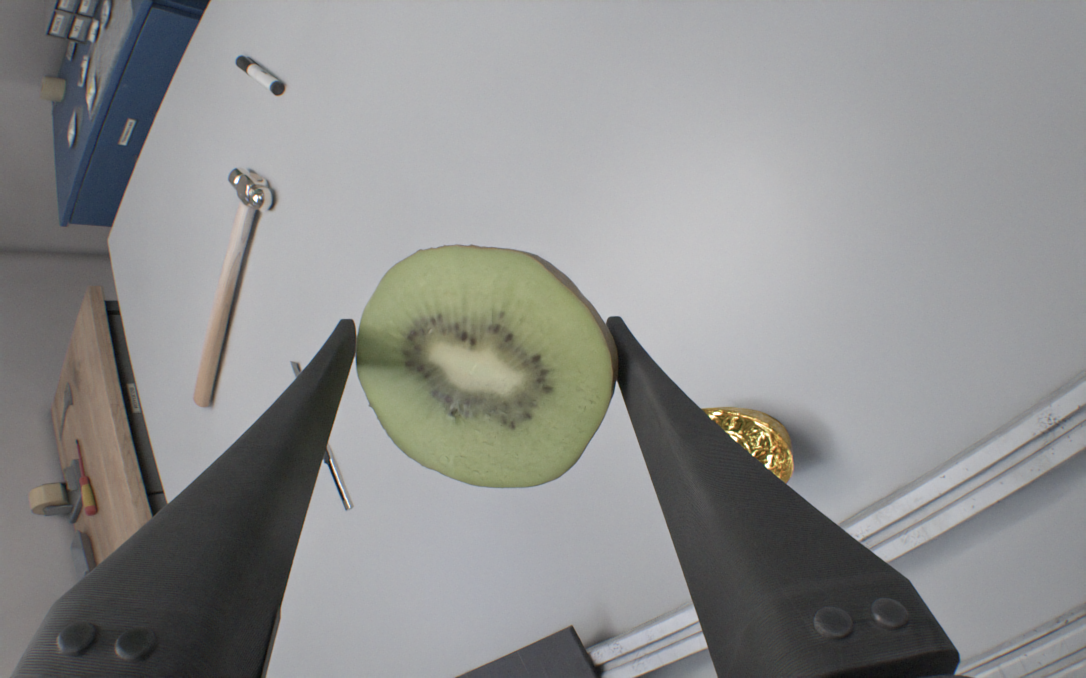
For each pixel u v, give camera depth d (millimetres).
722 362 413
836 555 76
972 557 318
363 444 641
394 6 609
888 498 339
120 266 1132
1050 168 290
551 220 494
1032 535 298
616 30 454
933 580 331
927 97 328
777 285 389
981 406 317
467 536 555
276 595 85
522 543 517
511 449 141
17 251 1811
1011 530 305
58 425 1589
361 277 638
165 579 67
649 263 444
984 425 316
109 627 59
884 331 350
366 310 146
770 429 362
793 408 385
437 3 570
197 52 916
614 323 153
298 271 711
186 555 71
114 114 1134
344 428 661
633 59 446
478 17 538
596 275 470
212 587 68
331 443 676
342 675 688
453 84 557
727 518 84
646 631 414
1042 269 295
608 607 468
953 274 325
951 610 324
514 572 523
